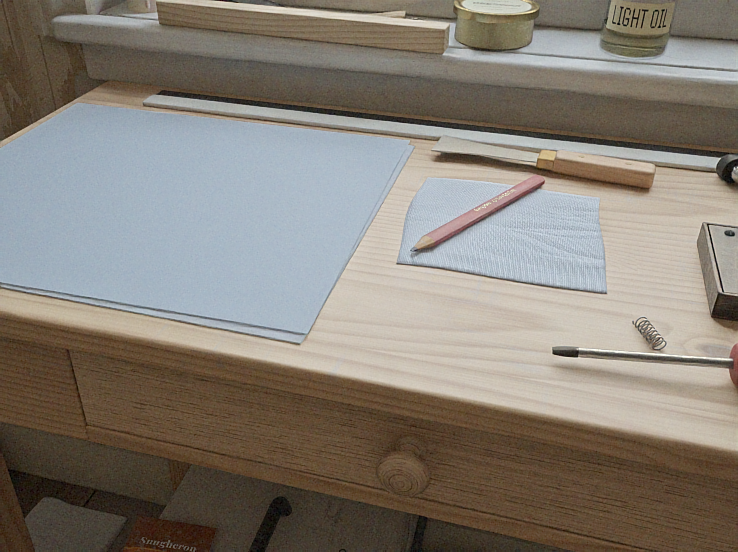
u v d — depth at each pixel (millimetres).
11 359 563
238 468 560
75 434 590
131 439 575
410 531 1052
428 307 508
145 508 1326
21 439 1333
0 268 538
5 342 555
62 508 1315
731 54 778
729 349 475
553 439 428
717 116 750
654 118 767
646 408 428
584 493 481
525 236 590
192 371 477
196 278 530
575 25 852
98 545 1255
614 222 613
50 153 706
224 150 718
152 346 475
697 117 755
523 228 601
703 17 815
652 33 739
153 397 543
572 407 428
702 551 480
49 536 1269
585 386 443
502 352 469
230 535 926
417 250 570
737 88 710
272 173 677
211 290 518
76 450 1308
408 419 488
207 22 828
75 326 487
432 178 676
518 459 481
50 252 557
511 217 616
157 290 517
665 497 465
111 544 1261
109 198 631
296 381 457
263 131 759
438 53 770
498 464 488
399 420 491
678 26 826
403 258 560
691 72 727
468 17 774
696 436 410
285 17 799
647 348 474
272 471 551
